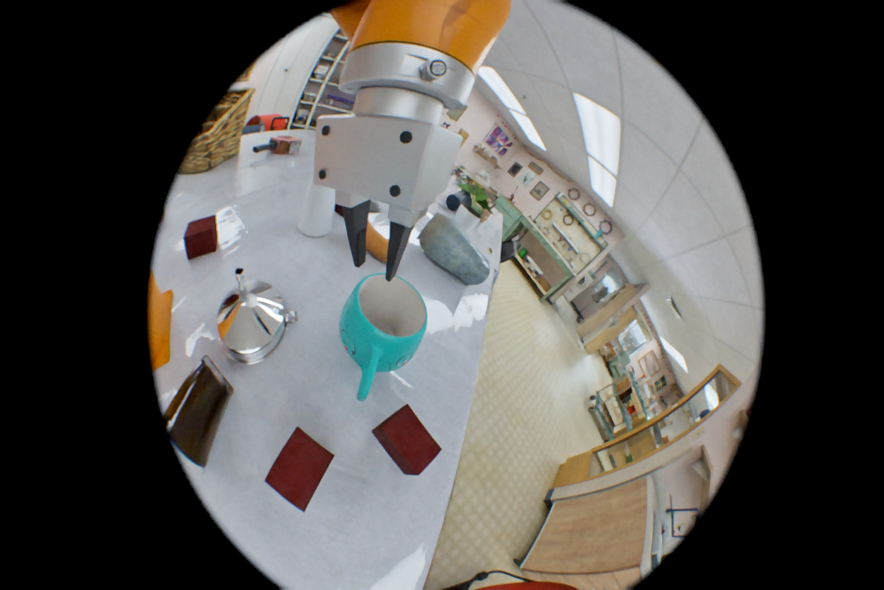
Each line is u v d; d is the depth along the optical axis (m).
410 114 0.063
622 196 1.790
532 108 1.745
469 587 0.393
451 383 0.357
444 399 0.327
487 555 0.592
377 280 0.259
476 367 0.424
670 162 0.523
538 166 3.689
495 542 0.674
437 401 0.316
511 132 3.358
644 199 1.294
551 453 1.422
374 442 0.215
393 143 0.065
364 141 0.065
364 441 0.207
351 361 0.262
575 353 3.457
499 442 1.203
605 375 4.554
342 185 0.082
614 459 1.976
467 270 0.532
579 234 3.413
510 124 3.073
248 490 0.065
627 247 3.074
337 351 0.256
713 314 0.774
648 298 3.580
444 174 0.106
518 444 1.285
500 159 4.023
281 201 0.309
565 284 3.824
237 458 0.078
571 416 2.009
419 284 0.468
